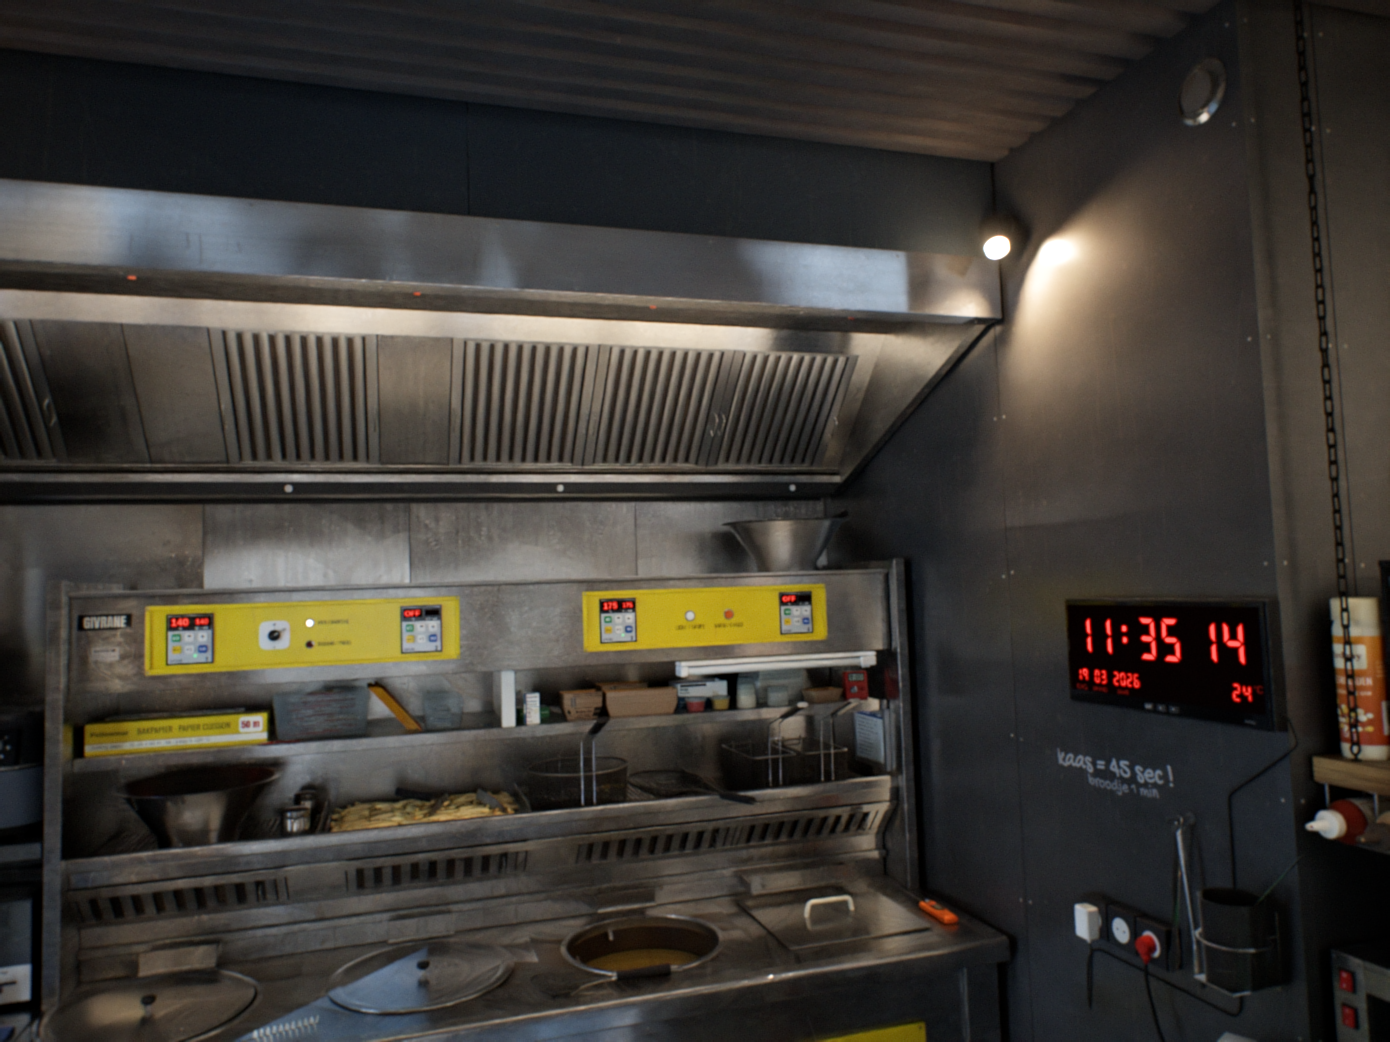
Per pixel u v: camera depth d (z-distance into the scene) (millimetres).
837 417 3349
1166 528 2031
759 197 2384
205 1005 2263
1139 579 2107
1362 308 1893
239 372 2716
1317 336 1852
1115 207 2164
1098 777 2237
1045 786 2421
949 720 2839
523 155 2215
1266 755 1803
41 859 2664
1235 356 1860
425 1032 2094
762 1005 2388
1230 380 1872
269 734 2642
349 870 2557
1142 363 2091
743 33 1949
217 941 2506
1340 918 1763
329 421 2888
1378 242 1919
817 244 2409
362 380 2823
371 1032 2099
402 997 2275
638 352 2981
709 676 3344
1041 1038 2446
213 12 1818
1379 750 1691
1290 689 1767
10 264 1910
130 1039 2095
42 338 2522
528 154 2219
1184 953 1997
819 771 2970
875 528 3264
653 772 3261
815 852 3036
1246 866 1848
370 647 2582
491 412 3001
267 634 2509
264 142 2050
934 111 2293
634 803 2755
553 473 3261
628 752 3241
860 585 3029
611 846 2787
